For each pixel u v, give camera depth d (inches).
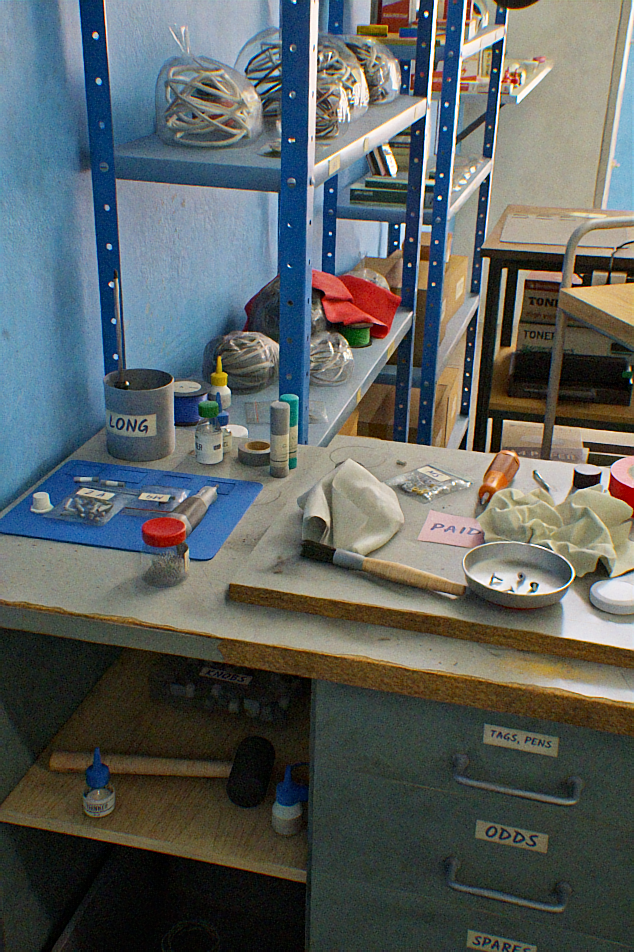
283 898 71.99
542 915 47.19
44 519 54.24
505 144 195.30
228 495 57.17
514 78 148.19
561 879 46.28
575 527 50.27
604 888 45.90
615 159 234.20
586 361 119.36
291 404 59.12
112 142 60.75
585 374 119.91
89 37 59.00
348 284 91.24
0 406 56.99
